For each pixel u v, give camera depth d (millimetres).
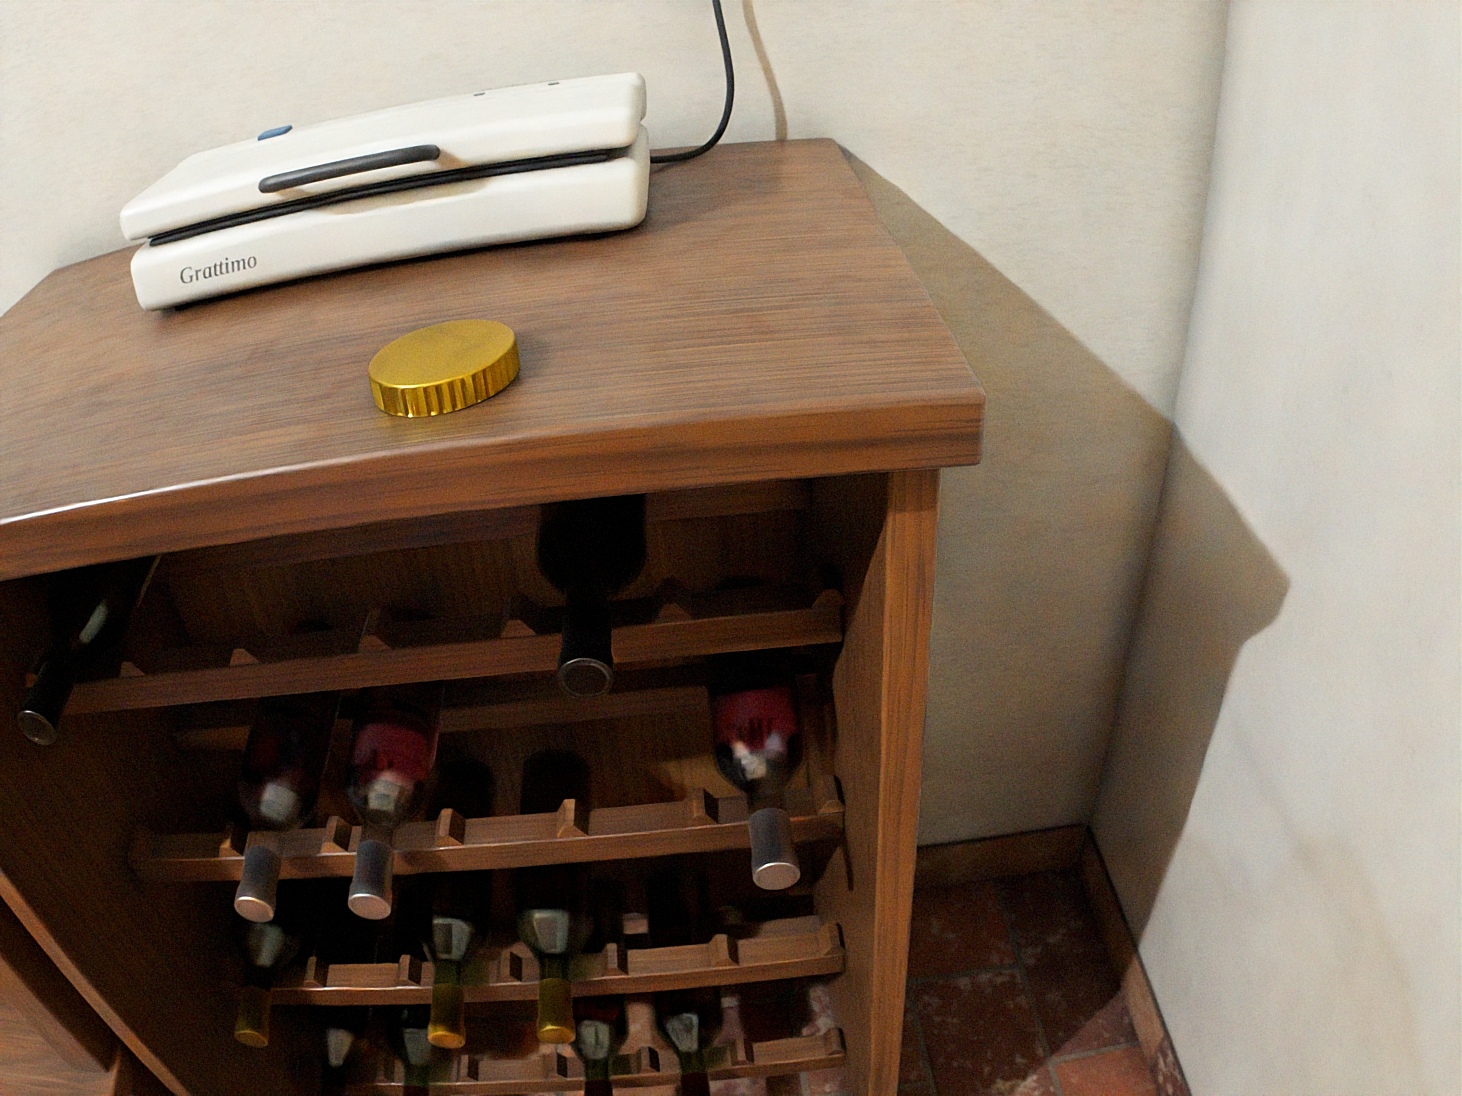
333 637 660
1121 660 1195
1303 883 819
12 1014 708
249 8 605
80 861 657
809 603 693
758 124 763
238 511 396
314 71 655
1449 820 617
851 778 752
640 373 443
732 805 822
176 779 854
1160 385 974
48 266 680
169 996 760
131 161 651
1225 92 784
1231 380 871
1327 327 708
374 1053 1153
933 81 761
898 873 666
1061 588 1112
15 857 564
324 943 1063
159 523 390
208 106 645
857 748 699
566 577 648
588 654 593
